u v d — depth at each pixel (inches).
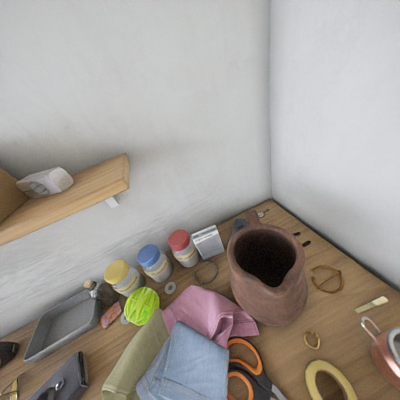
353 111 9.69
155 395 11.00
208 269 16.95
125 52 10.19
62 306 18.14
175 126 13.33
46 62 9.42
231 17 11.08
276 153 17.33
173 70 11.40
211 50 11.57
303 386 9.95
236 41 11.81
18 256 14.59
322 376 10.03
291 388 10.02
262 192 21.02
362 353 10.25
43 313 19.01
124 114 11.75
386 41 7.65
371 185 10.55
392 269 11.92
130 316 13.40
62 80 9.93
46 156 11.53
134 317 13.57
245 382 10.51
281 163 17.31
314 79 10.81
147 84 11.31
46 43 9.11
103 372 13.30
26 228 8.54
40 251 15.01
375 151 9.61
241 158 17.18
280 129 15.30
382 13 7.43
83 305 18.10
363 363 9.99
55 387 12.76
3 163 11.04
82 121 11.17
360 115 9.49
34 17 8.60
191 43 11.01
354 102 9.48
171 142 13.89
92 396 12.51
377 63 8.15
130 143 12.86
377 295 11.90
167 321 14.12
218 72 12.39
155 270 15.85
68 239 15.30
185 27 10.54
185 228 19.68
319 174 13.59
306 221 17.81
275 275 14.15
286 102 13.42
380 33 7.71
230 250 10.06
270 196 21.97
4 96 9.59
